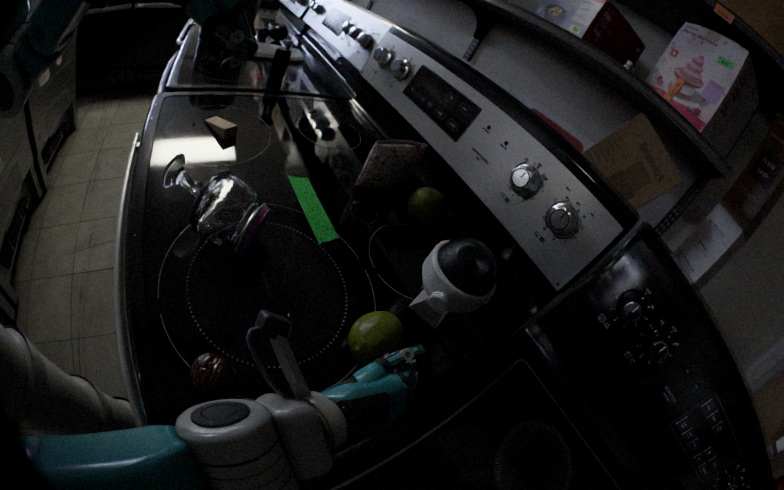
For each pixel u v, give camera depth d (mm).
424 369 345
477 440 294
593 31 618
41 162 517
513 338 458
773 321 445
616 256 347
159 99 424
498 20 1216
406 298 418
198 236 310
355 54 807
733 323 601
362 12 820
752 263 553
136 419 164
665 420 256
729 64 344
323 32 956
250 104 575
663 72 545
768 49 217
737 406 174
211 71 599
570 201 430
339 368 296
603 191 396
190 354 214
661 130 803
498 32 1232
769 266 488
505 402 354
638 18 746
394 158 518
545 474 278
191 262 282
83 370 430
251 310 290
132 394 182
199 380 191
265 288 319
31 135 375
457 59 589
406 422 280
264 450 95
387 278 428
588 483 277
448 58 578
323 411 146
